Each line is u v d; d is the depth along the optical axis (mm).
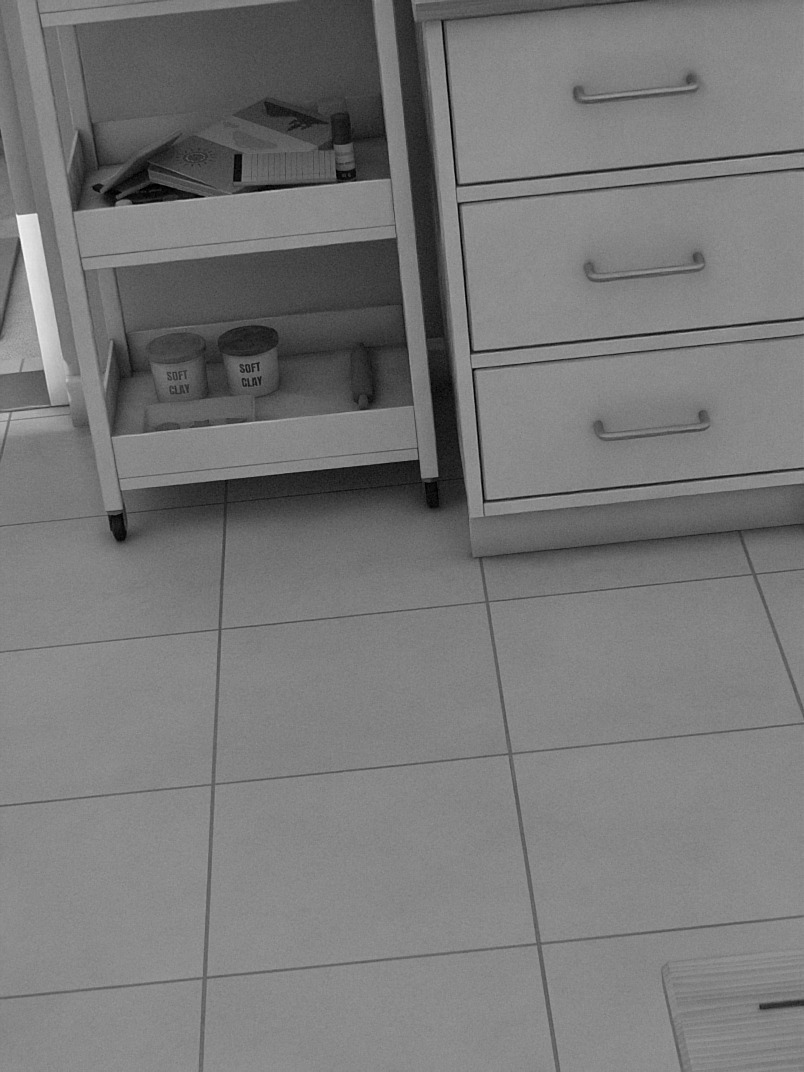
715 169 2673
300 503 3125
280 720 2669
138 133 3136
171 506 3152
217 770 2592
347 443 3009
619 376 2796
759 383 2809
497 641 2775
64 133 3196
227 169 2914
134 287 3311
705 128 2650
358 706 2679
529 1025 2177
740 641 2725
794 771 2489
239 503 3142
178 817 2521
